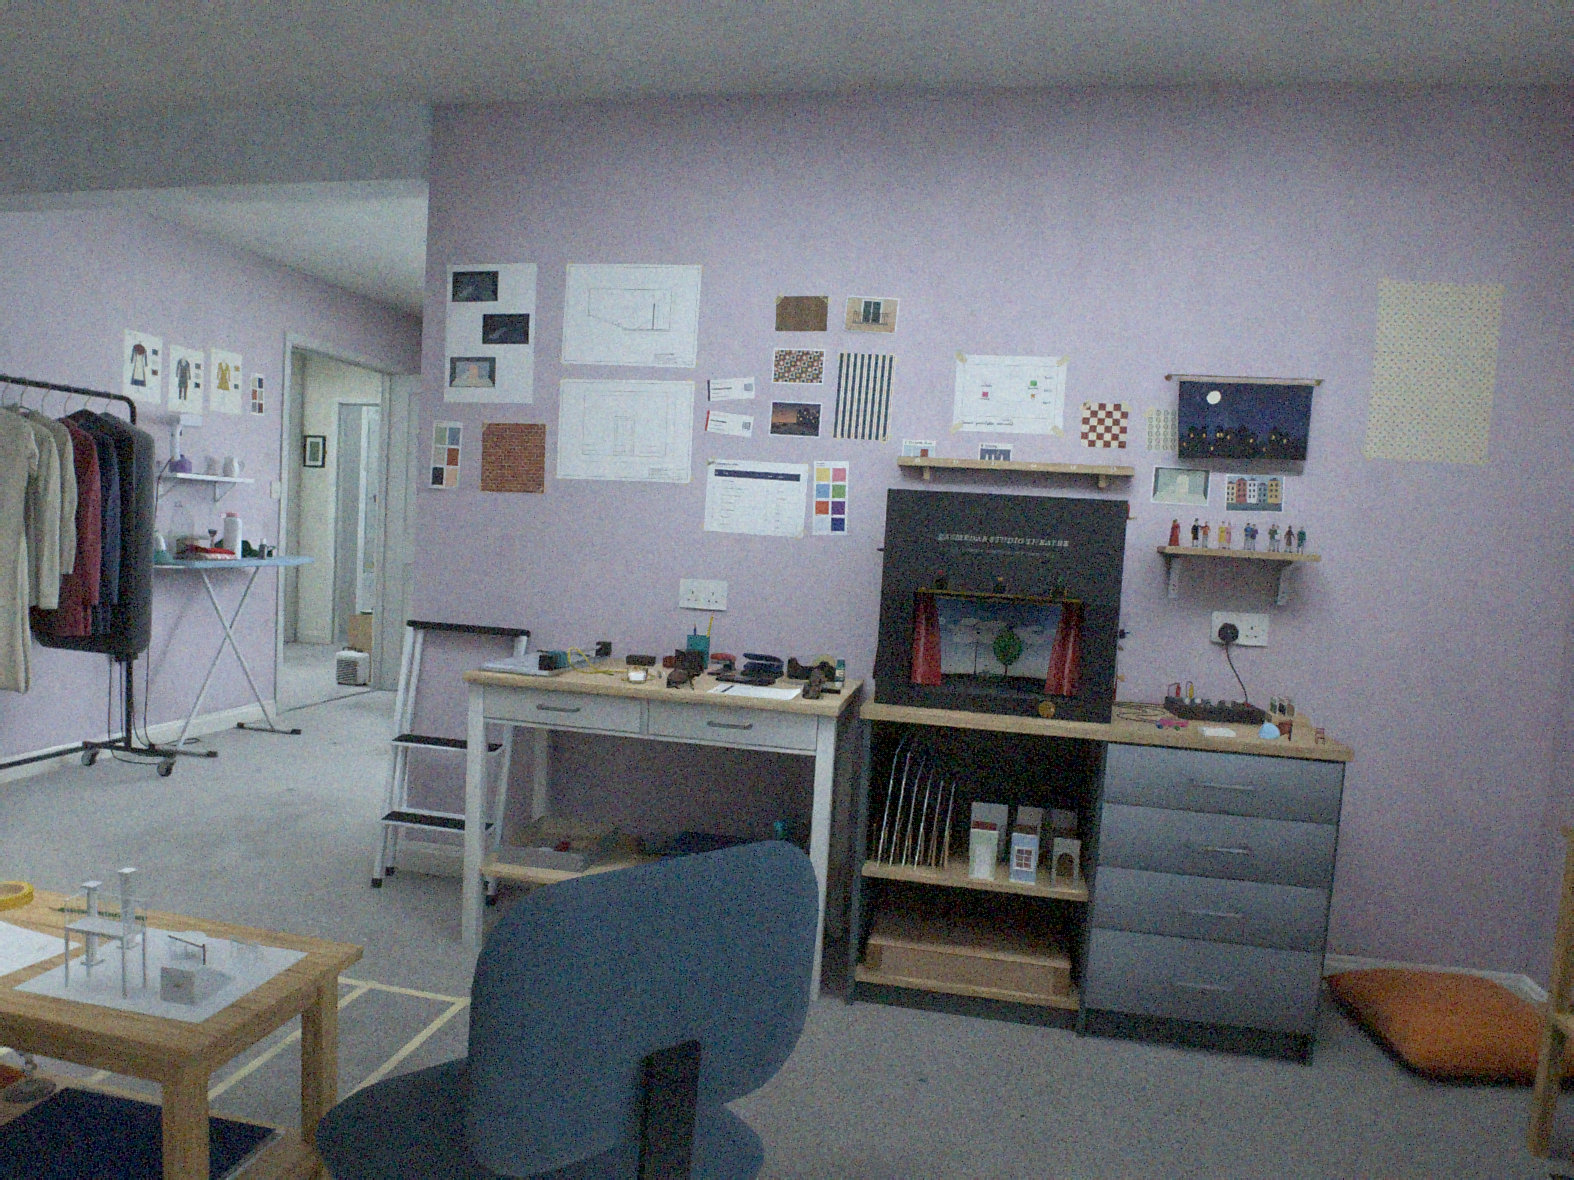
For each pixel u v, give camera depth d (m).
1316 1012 2.277
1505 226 2.542
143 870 3.083
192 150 3.242
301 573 8.539
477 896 2.686
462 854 3.213
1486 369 2.569
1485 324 2.564
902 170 2.838
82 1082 1.679
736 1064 1.054
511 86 2.947
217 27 2.635
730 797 3.037
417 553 3.198
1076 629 2.440
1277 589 2.703
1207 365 2.707
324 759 4.613
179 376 4.655
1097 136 2.730
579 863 2.696
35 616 3.770
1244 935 2.285
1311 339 2.652
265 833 3.519
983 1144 1.934
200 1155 1.301
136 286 4.374
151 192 3.325
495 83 2.931
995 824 2.521
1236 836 2.278
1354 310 2.627
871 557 2.915
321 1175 1.566
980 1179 1.824
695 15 2.477
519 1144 0.899
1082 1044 2.353
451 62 2.803
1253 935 2.281
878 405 2.887
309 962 1.518
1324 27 2.327
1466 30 2.281
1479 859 2.636
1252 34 2.388
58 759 4.139
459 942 2.725
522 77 2.882
